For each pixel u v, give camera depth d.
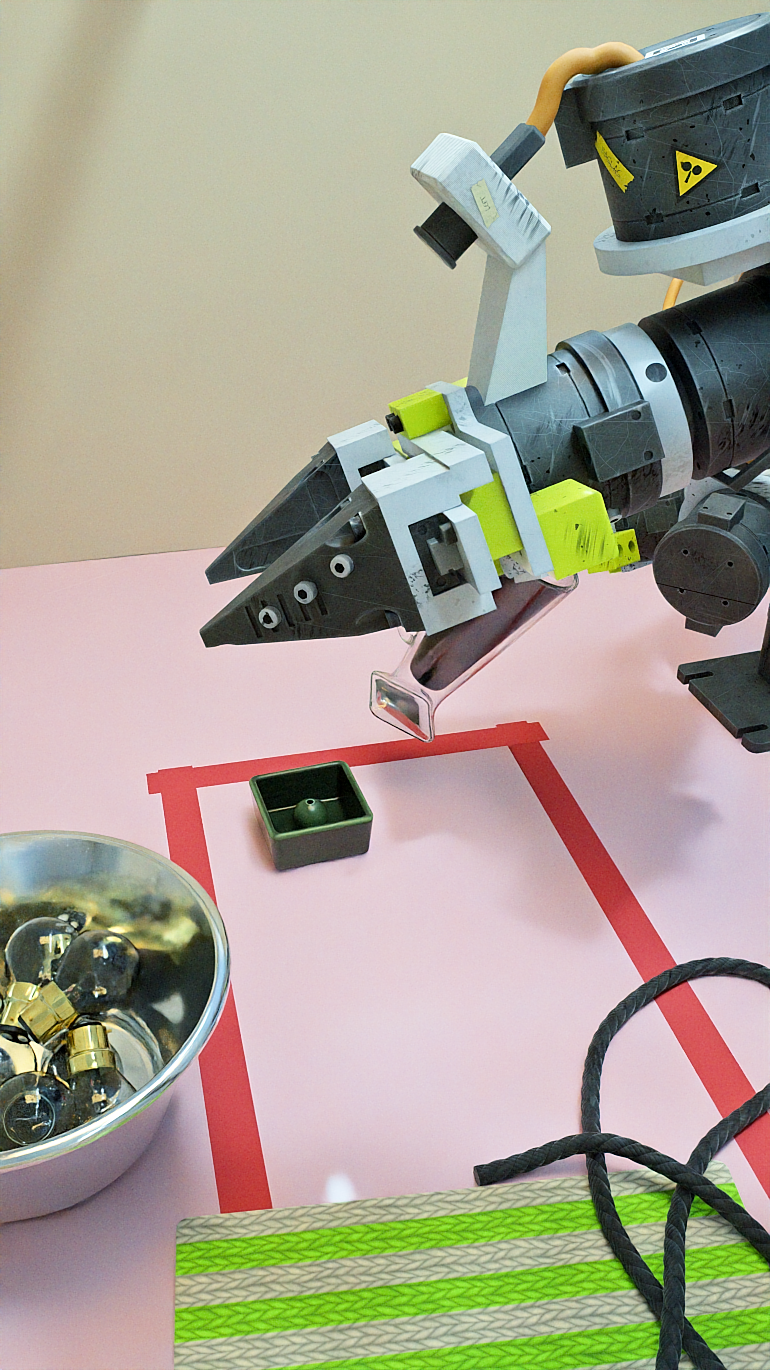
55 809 0.908
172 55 1.030
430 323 1.211
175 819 0.899
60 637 1.124
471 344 1.233
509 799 0.923
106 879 0.720
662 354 0.394
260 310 1.164
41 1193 0.587
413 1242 0.607
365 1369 0.553
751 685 1.042
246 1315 0.574
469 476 0.318
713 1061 0.711
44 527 1.227
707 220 0.355
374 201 1.135
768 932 0.803
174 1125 0.671
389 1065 0.708
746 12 1.123
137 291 1.127
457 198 0.342
